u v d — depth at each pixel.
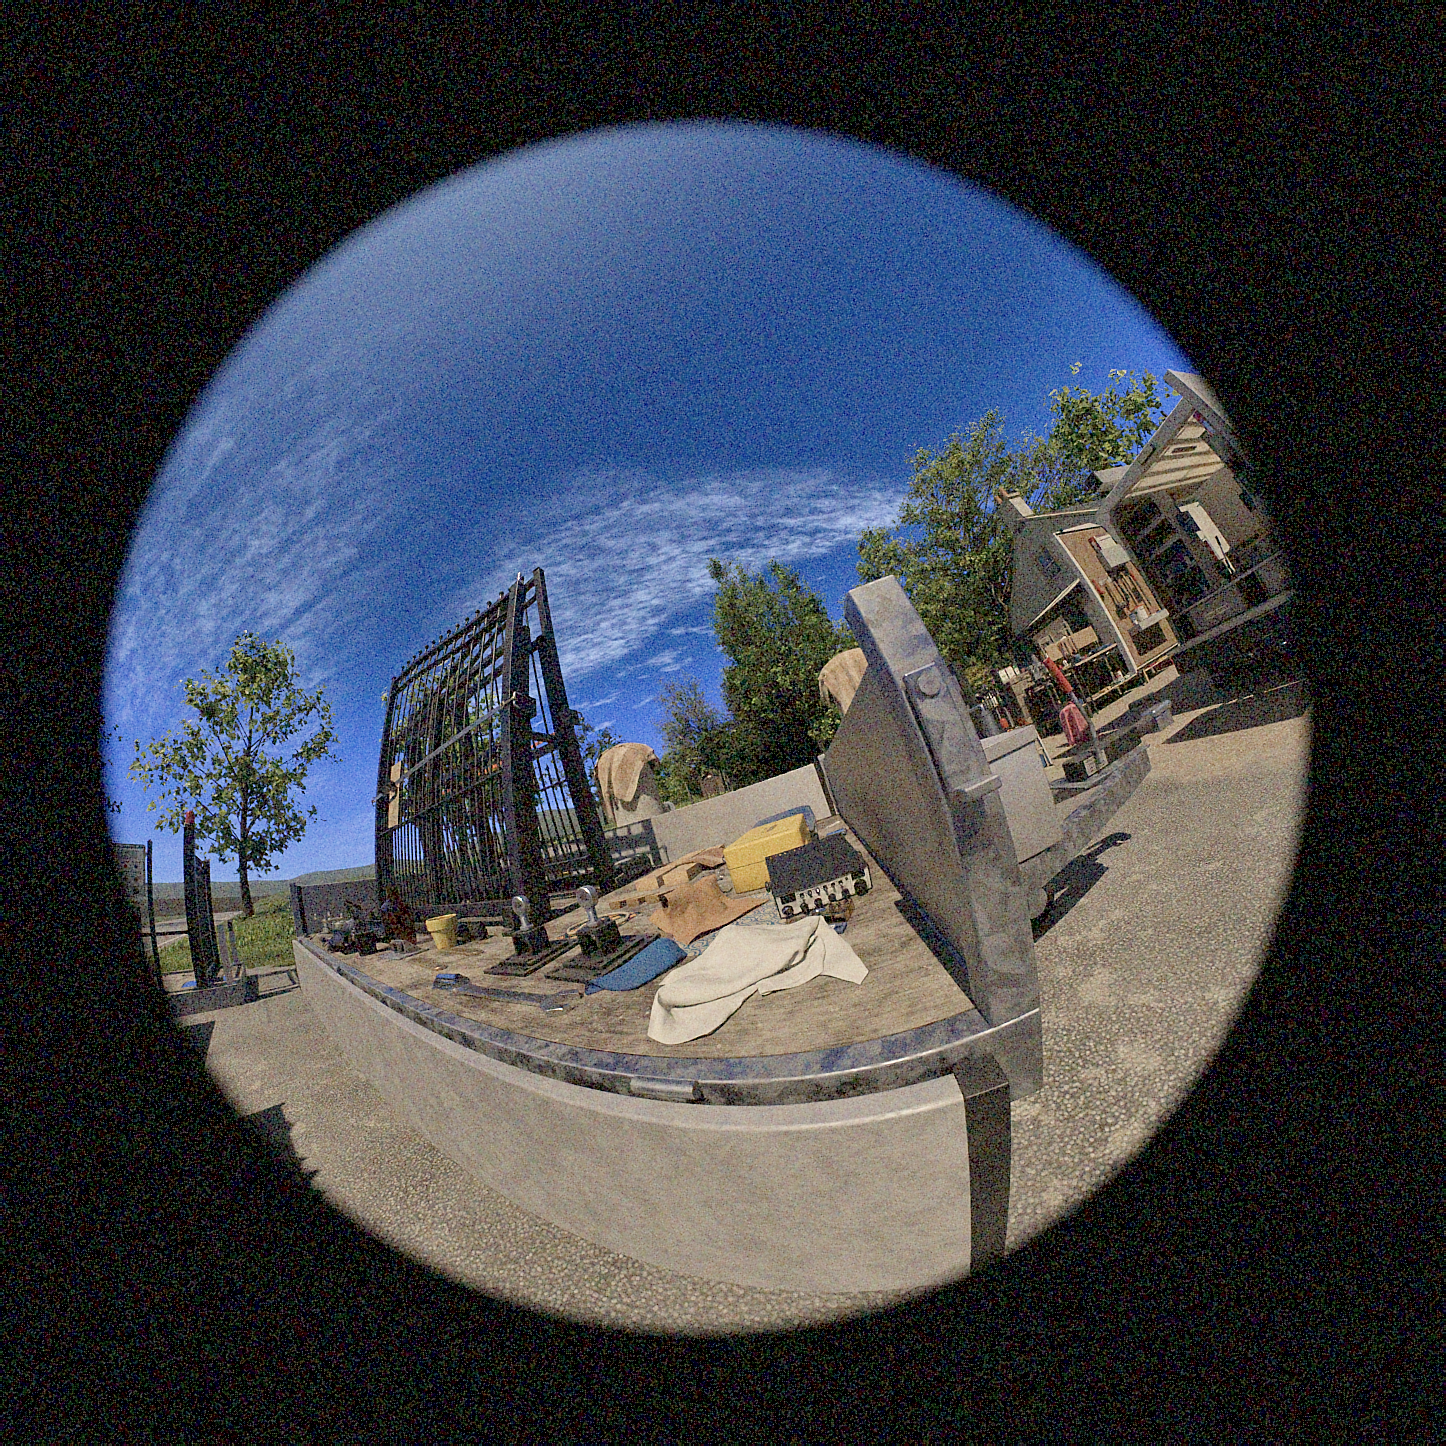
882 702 0.274
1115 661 3.047
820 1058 0.168
